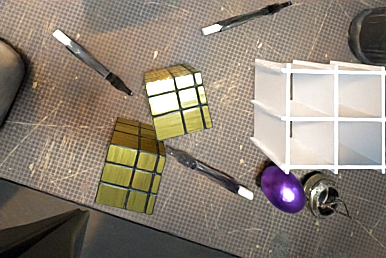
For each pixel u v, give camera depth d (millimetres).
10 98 202
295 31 239
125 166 170
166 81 173
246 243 229
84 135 224
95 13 228
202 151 230
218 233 228
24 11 224
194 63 232
